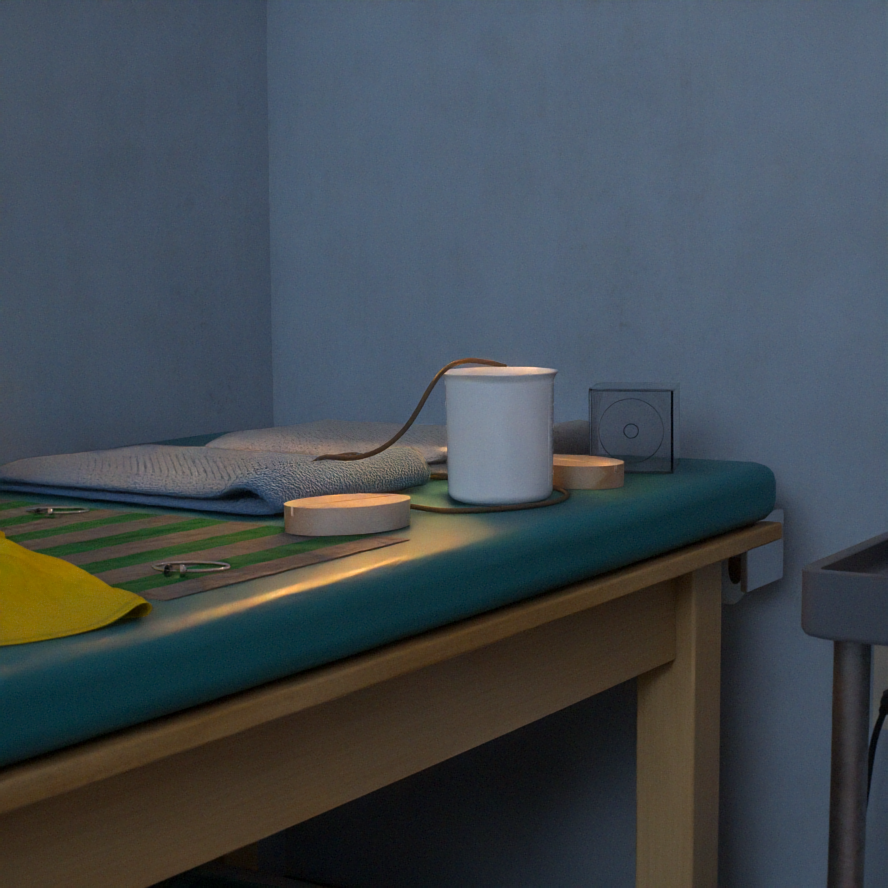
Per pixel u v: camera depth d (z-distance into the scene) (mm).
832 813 1400
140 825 1074
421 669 1320
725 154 1893
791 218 1860
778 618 1906
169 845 1097
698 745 1679
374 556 1240
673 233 1934
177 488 1473
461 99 2061
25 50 1871
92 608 1048
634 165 1951
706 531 1605
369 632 1181
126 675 990
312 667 1147
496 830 2121
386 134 2120
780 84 1853
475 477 1462
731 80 1882
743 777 1943
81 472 1554
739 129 1882
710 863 1715
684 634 1665
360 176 2145
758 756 1931
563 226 2005
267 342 2230
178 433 2101
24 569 1092
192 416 2120
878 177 1805
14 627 1009
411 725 1312
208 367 2140
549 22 1991
